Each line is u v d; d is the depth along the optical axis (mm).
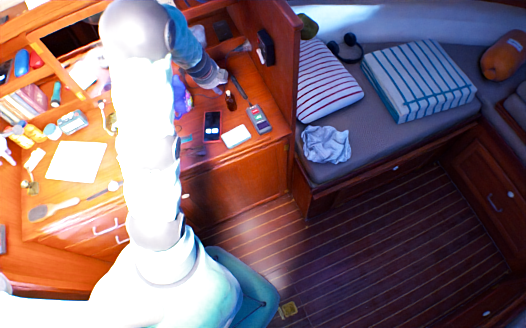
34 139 1131
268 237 1695
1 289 444
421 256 1572
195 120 1144
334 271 1580
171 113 456
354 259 1600
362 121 1315
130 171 460
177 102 1066
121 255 730
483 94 1346
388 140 1264
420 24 1497
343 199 1573
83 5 845
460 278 1494
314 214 1661
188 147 1088
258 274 1496
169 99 425
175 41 440
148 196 482
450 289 1474
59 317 325
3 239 769
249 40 1172
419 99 1243
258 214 1764
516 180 1277
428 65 1330
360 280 1546
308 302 1517
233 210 1578
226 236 1717
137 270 666
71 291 1120
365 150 1250
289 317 1491
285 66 858
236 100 1174
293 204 1776
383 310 1464
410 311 1447
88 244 1190
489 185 1451
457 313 1310
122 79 372
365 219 1698
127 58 360
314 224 1709
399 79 1297
